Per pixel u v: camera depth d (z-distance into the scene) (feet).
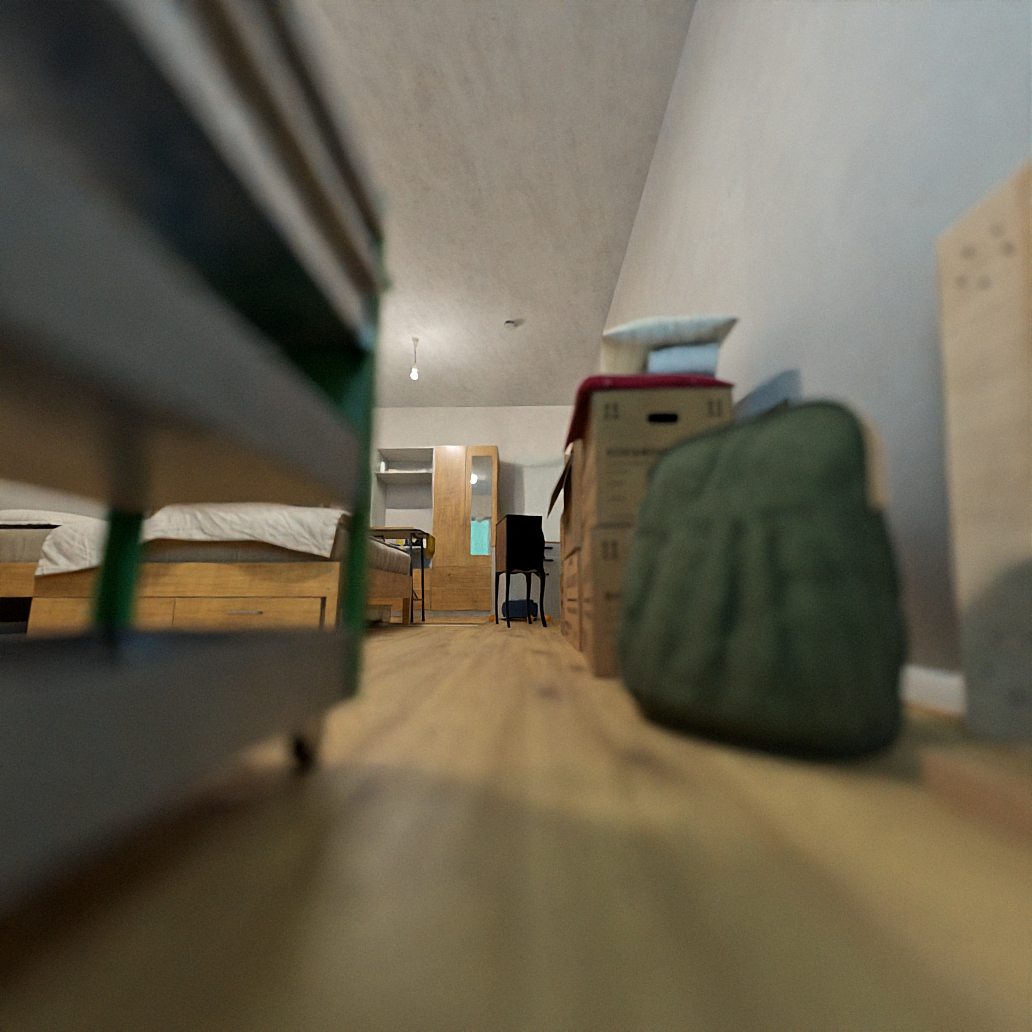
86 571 7.530
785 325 4.594
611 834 1.342
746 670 1.971
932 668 2.945
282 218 1.458
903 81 3.145
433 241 11.568
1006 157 2.475
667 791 1.642
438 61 7.694
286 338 2.144
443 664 4.825
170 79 1.060
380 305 2.272
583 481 5.747
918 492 3.043
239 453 1.312
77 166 1.292
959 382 2.560
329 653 1.716
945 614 2.851
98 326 0.830
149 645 2.077
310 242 1.635
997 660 2.217
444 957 0.881
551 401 20.936
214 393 1.124
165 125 1.180
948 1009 0.770
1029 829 1.281
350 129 1.962
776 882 1.115
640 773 1.811
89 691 0.806
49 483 1.653
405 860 1.208
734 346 5.723
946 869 1.168
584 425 5.348
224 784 1.703
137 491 1.776
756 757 1.994
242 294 1.835
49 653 1.842
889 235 3.274
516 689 3.492
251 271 1.706
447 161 9.453
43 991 0.805
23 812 0.702
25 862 0.704
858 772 1.822
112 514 2.126
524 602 14.144
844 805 1.530
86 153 1.254
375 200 2.048
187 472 1.509
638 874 1.147
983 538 2.342
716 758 1.981
